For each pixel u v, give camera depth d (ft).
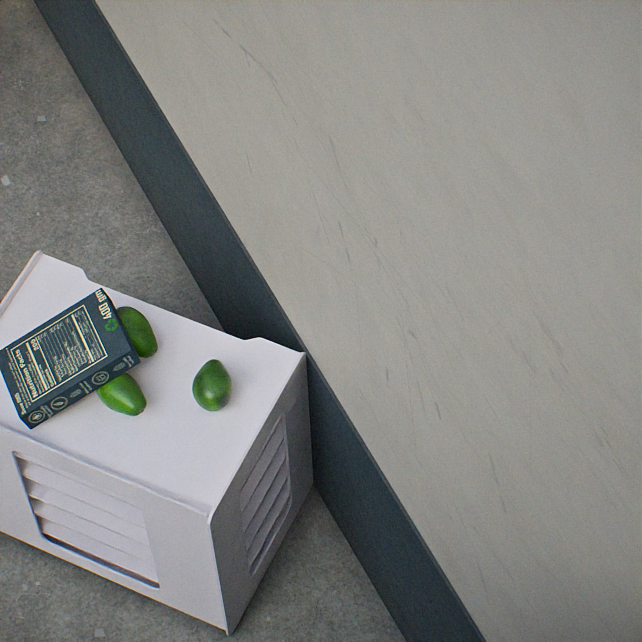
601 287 4.967
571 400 5.550
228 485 8.145
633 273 4.725
